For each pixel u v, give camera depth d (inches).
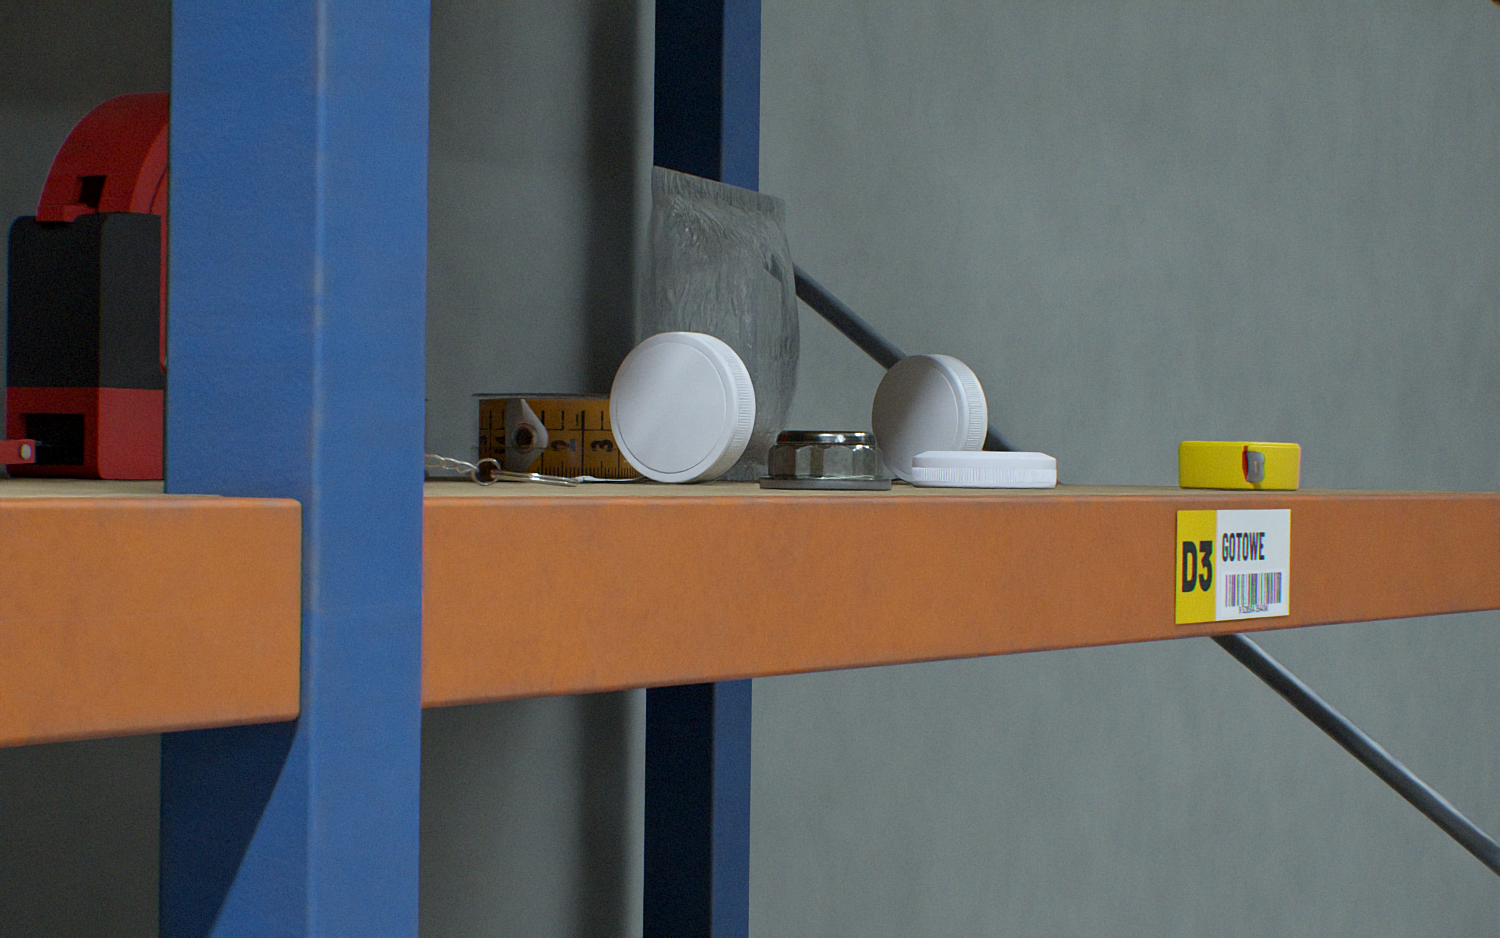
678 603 35.11
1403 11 114.80
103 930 59.90
